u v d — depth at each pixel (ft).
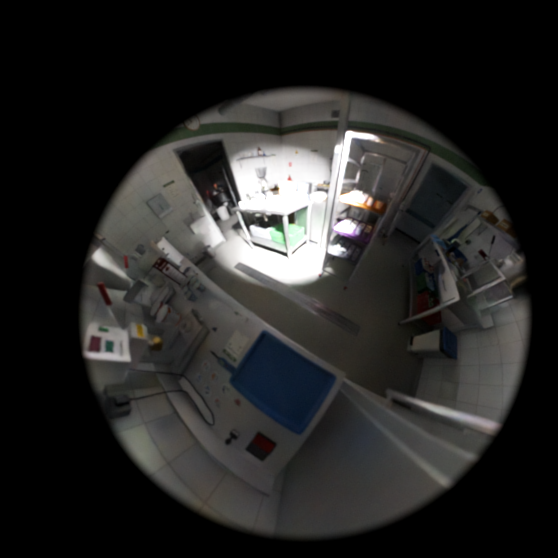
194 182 6.767
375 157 2.907
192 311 1.647
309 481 0.500
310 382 1.355
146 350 1.021
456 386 1.476
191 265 2.368
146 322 1.324
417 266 4.641
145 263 1.913
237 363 1.428
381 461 0.311
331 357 3.773
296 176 6.349
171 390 0.935
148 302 1.751
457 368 1.716
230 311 1.766
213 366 1.375
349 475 0.360
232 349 1.504
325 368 1.444
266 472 0.732
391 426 0.468
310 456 0.841
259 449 0.910
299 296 4.760
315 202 3.704
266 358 1.470
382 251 6.531
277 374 1.387
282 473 0.852
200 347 1.478
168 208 2.192
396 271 5.739
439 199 3.593
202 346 1.488
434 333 2.666
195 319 1.519
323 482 0.418
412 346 3.543
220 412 1.096
